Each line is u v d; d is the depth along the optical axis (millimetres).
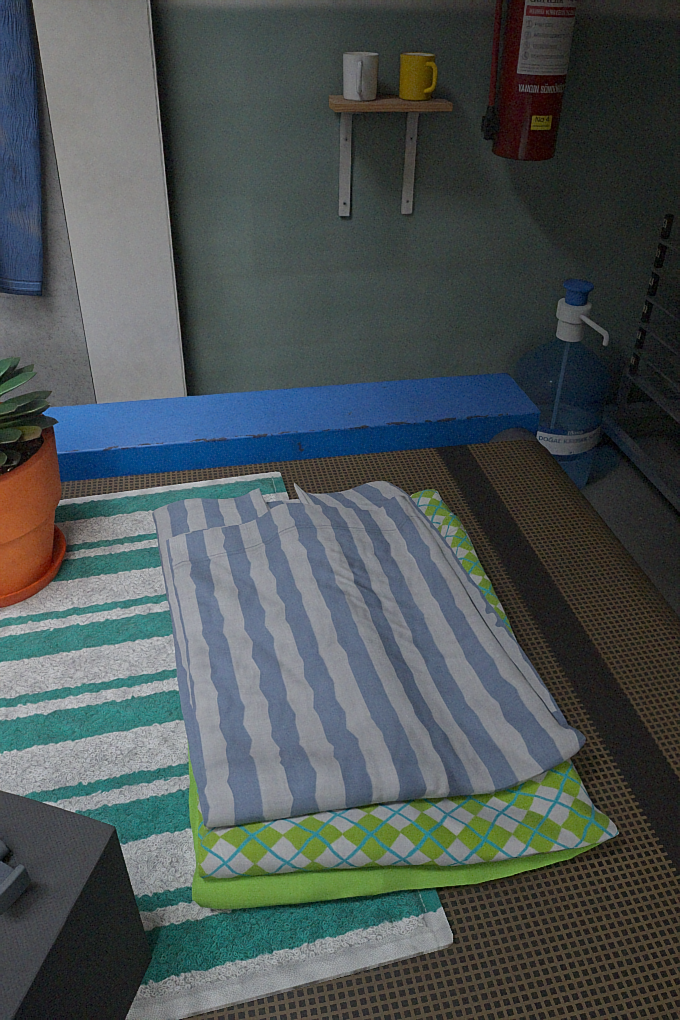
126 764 490
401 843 415
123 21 700
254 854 405
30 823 322
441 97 1858
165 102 1745
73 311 1971
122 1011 364
